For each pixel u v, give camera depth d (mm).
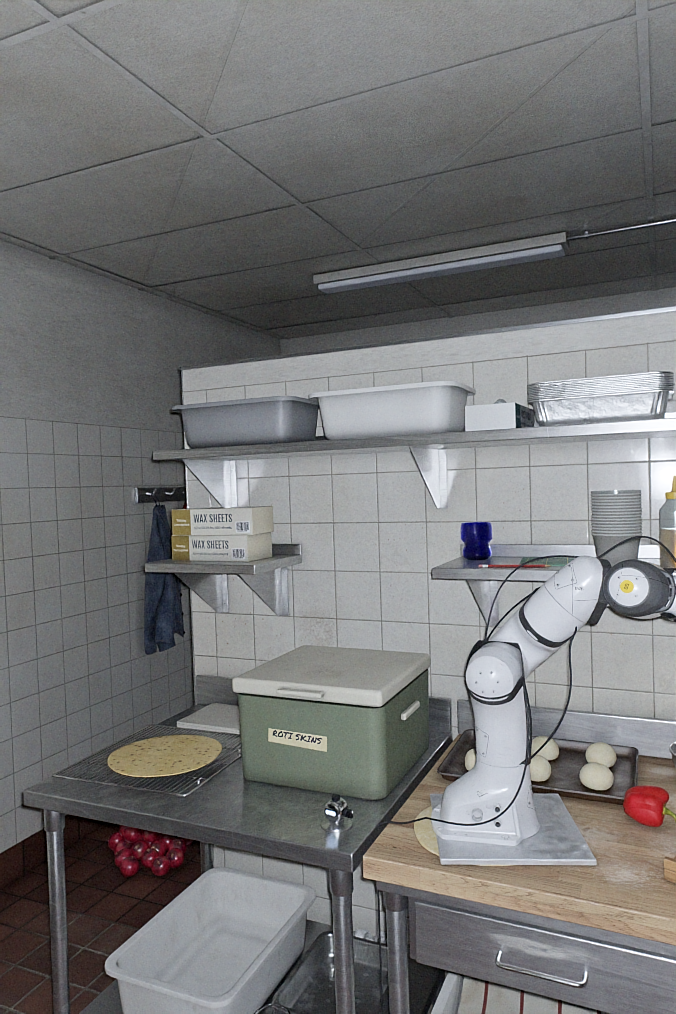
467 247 3363
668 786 1712
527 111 2149
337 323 4831
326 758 1719
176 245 3203
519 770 1471
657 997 1237
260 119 2138
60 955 1839
